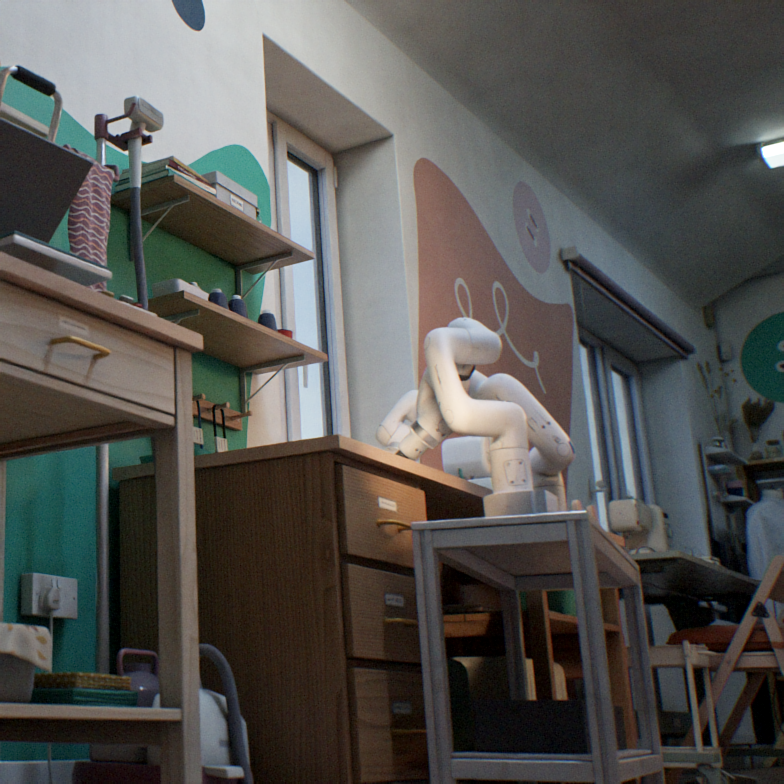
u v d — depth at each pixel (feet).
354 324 14.688
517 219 17.763
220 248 11.036
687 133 19.664
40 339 6.369
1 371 6.110
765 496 22.861
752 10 16.336
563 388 17.892
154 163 9.893
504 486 8.540
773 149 19.865
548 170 19.173
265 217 12.075
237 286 11.399
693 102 18.777
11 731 7.508
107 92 10.400
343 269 14.964
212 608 8.523
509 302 16.853
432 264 15.046
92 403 6.672
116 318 6.830
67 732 7.223
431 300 14.811
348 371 14.597
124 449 9.636
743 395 25.585
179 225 10.542
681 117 19.201
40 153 7.359
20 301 6.305
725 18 16.537
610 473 21.811
